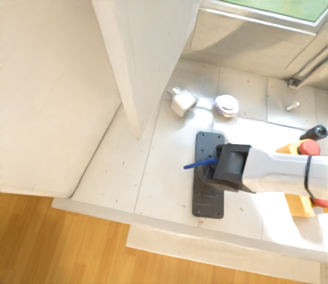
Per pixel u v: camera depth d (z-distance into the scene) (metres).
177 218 0.437
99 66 0.351
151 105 0.311
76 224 1.160
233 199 0.459
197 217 0.441
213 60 0.569
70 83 0.291
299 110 0.552
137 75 0.193
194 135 0.505
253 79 0.576
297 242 0.437
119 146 0.482
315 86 0.580
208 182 0.374
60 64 0.256
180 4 0.246
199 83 0.558
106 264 1.103
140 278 1.092
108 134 0.490
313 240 0.440
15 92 0.207
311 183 0.249
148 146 0.487
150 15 0.166
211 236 0.430
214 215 0.435
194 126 0.513
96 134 0.449
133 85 0.192
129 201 0.442
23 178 0.269
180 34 0.318
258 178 0.298
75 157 0.393
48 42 0.224
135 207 0.440
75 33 0.261
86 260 1.103
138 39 0.161
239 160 0.340
